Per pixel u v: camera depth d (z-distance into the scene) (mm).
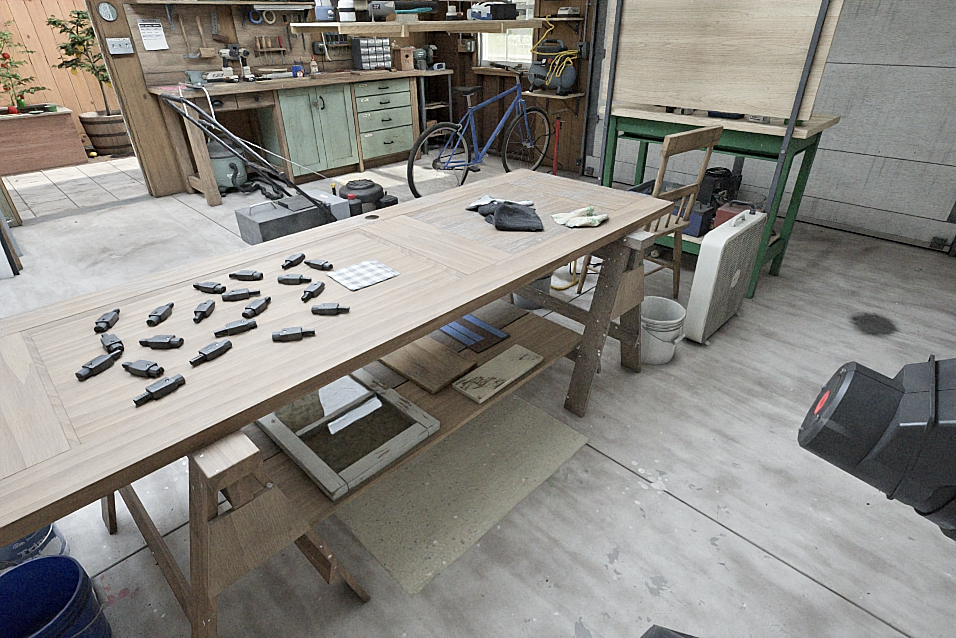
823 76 3430
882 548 1492
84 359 1101
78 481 794
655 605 1355
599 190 2099
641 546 1507
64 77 6082
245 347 1135
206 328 1207
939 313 2656
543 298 2402
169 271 1462
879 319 2611
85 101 6294
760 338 2470
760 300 2799
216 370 1061
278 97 4408
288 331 1155
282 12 4762
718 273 2210
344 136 4975
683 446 1855
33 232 3839
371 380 1745
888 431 503
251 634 1302
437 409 1660
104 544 1532
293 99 4507
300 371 1038
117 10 3939
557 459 1807
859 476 546
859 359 2310
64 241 3673
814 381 2175
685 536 1534
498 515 1606
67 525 1591
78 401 979
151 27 4113
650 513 1607
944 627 1298
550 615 1336
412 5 3511
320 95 4658
